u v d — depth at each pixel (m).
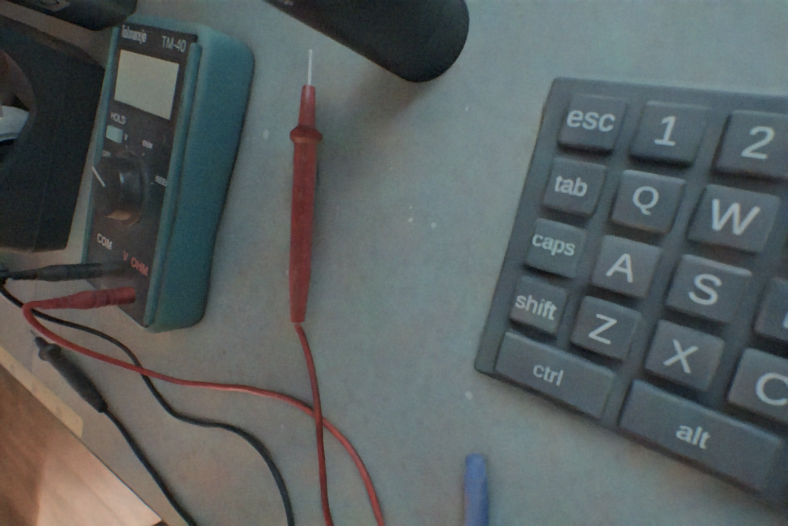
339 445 0.210
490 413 0.169
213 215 0.242
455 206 0.174
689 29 0.132
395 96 0.186
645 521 0.143
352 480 0.207
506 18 0.160
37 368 0.392
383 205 0.192
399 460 0.192
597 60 0.145
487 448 0.171
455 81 0.172
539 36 0.155
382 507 0.198
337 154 0.204
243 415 0.246
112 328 0.319
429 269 0.181
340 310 0.207
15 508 2.550
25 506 2.470
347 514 0.209
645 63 0.138
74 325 0.265
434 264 0.180
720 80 0.128
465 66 0.169
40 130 0.296
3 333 0.431
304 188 0.201
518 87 0.159
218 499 0.261
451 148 0.174
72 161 0.320
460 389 0.176
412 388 0.187
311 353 0.217
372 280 0.196
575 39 0.148
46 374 0.382
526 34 0.157
